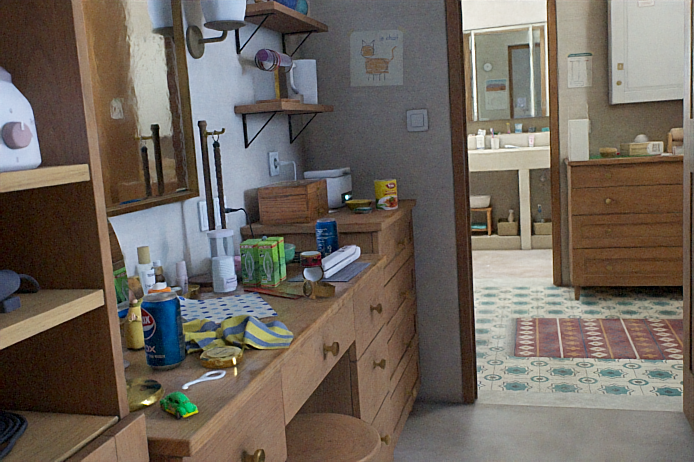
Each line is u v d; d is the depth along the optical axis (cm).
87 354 85.1
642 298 420.6
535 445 241.1
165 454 87.6
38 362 87.3
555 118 449.1
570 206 421.5
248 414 108.3
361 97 274.2
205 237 195.9
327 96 277.8
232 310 147.6
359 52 271.6
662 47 407.1
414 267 268.7
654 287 444.7
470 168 603.4
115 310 84.6
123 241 156.9
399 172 274.7
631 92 415.0
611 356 322.6
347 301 159.6
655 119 433.3
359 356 176.5
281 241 176.6
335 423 162.6
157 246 170.9
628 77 414.4
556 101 447.4
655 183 399.8
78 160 81.2
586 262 417.5
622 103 423.2
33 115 81.9
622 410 264.6
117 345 84.8
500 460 232.2
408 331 256.4
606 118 440.9
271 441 117.3
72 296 80.0
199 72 195.1
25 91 81.7
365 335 183.2
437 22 262.0
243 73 225.0
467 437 250.8
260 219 220.3
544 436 247.5
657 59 408.7
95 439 79.5
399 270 239.2
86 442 79.2
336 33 273.0
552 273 504.4
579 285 420.0
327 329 150.2
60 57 79.7
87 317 84.2
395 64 268.5
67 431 81.5
